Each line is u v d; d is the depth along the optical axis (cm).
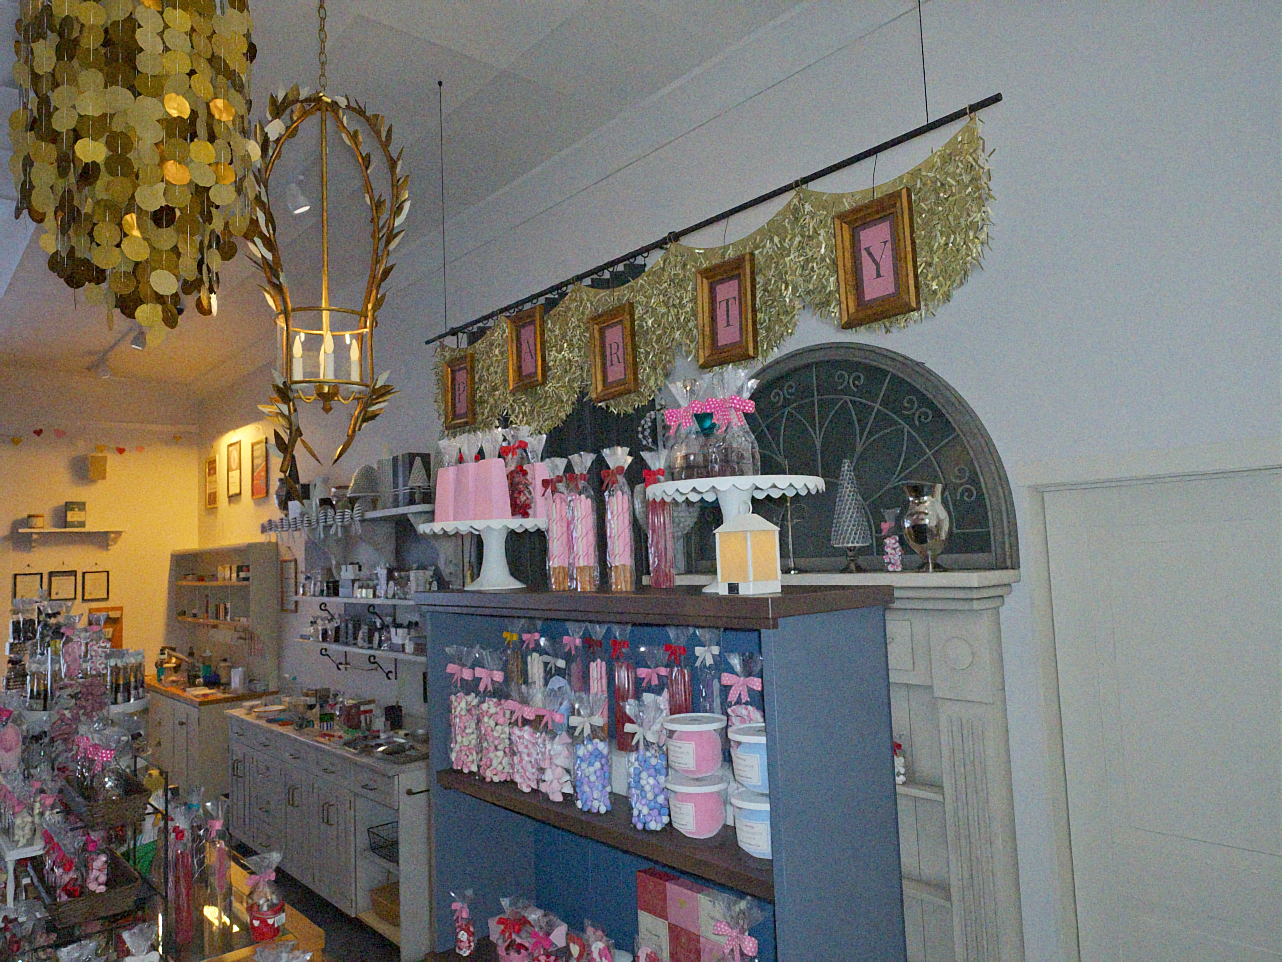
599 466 365.1
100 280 154.1
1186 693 219.1
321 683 612.4
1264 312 201.7
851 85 289.1
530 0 285.0
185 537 843.8
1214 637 214.9
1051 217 238.8
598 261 388.3
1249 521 210.4
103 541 799.0
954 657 246.0
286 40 300.9
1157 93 219.6
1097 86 230.5
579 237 399.2
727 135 330.9
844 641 151.8
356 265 529.2
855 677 152.9
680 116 344.9
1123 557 230.9
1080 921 236.7
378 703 543.9
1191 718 218.2
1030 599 240.5
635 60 321.0
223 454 795.2
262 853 546.3
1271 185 201.2
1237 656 211.2
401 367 530.9
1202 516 217.2
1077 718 238.5
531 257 428.2
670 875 195.8
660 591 171.1
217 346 712.8
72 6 135.1
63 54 134.5
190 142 147.5
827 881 143.2
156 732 727.4
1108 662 233.5
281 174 403.2
